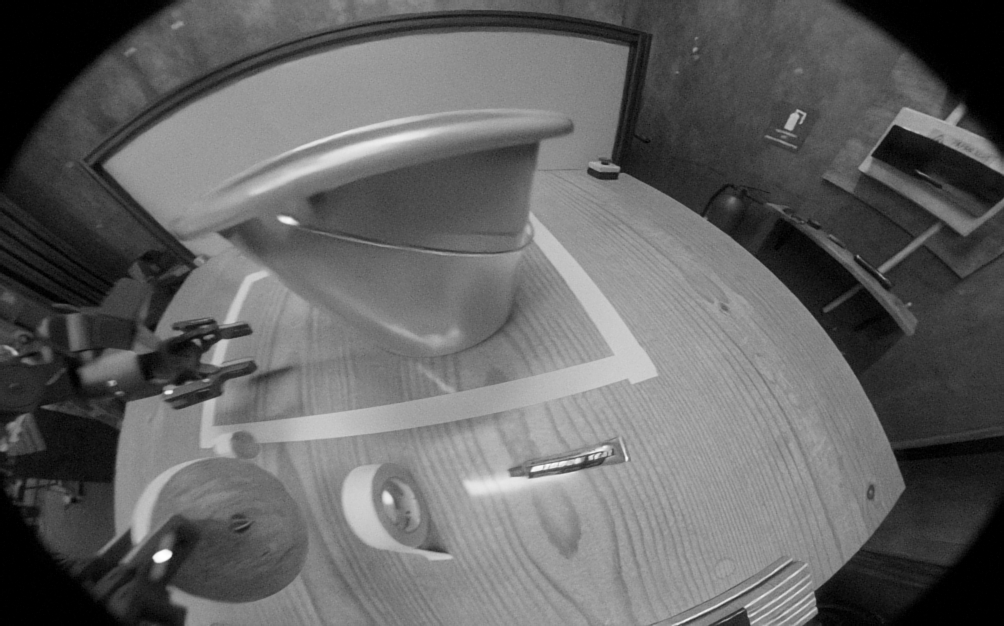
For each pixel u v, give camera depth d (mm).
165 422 221
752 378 263
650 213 502
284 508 104
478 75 330
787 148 366
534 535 178
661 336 309
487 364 296
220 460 87
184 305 409
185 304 411
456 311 208
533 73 339
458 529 184
